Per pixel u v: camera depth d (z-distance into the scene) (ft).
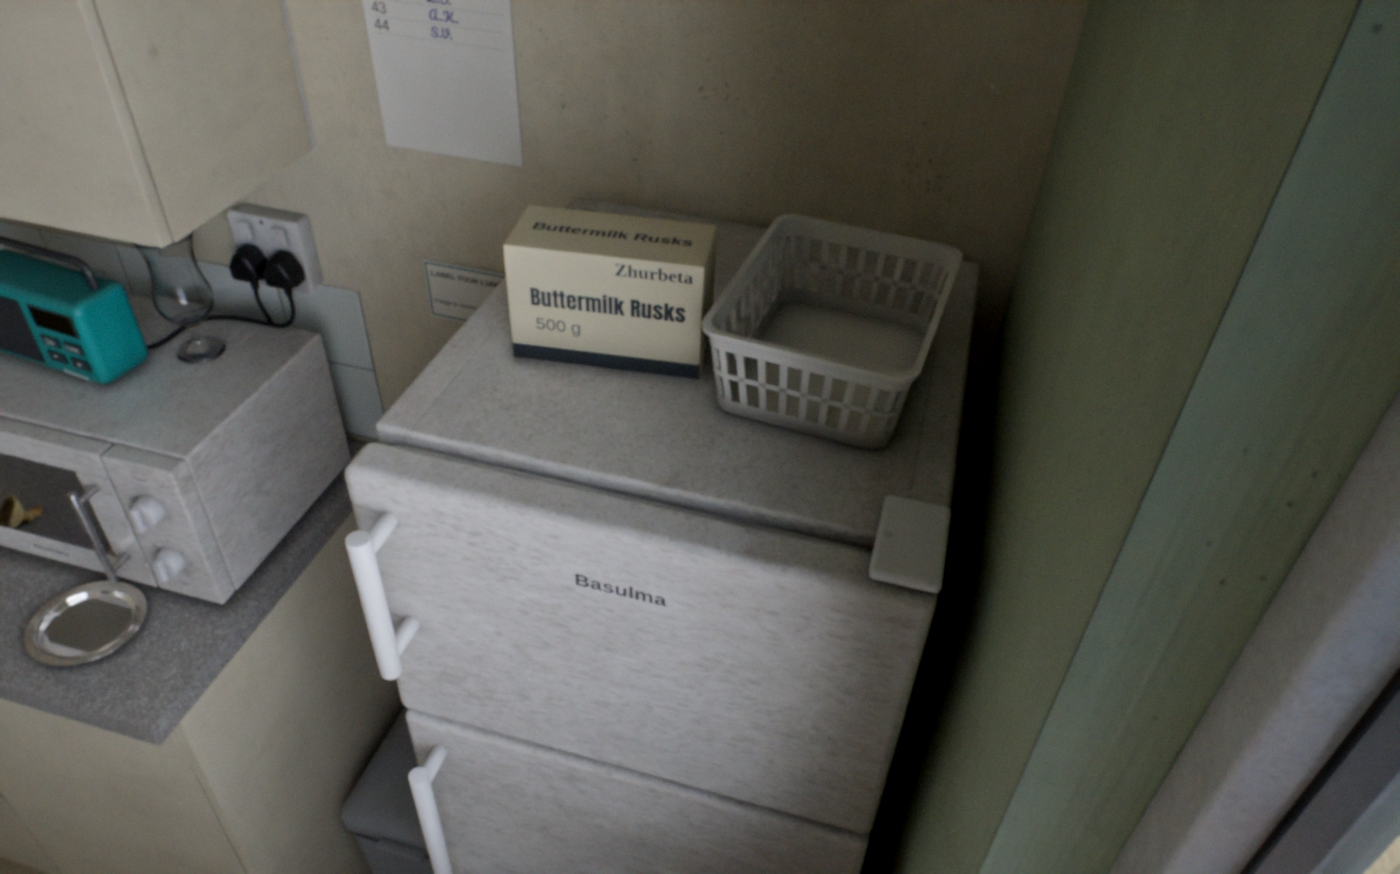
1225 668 1.496
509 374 3.362
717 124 4.102
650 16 3.908
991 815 2.002
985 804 2.101
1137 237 1.765
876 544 2.751
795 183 4.166
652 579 2.894
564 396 3.279
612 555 2.878
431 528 3.031
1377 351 1.142
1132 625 1.494
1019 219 3.997
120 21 3.495
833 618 2.784
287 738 5.399
